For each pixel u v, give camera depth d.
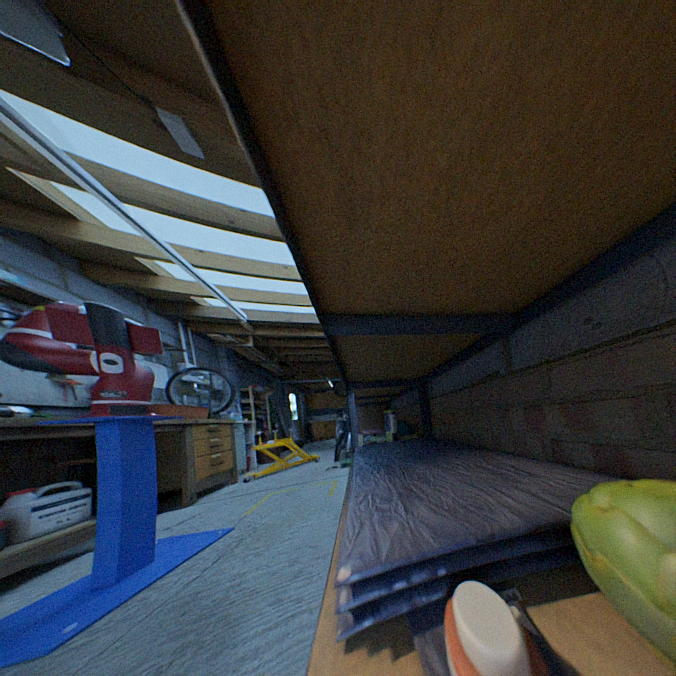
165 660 0.640
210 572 0.931
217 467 2.152
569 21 0.127
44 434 1.215
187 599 0.818
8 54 1.038
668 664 0.110
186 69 1.077
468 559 0.156
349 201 0.171
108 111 1.203
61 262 1.877
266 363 3.651
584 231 0.240
